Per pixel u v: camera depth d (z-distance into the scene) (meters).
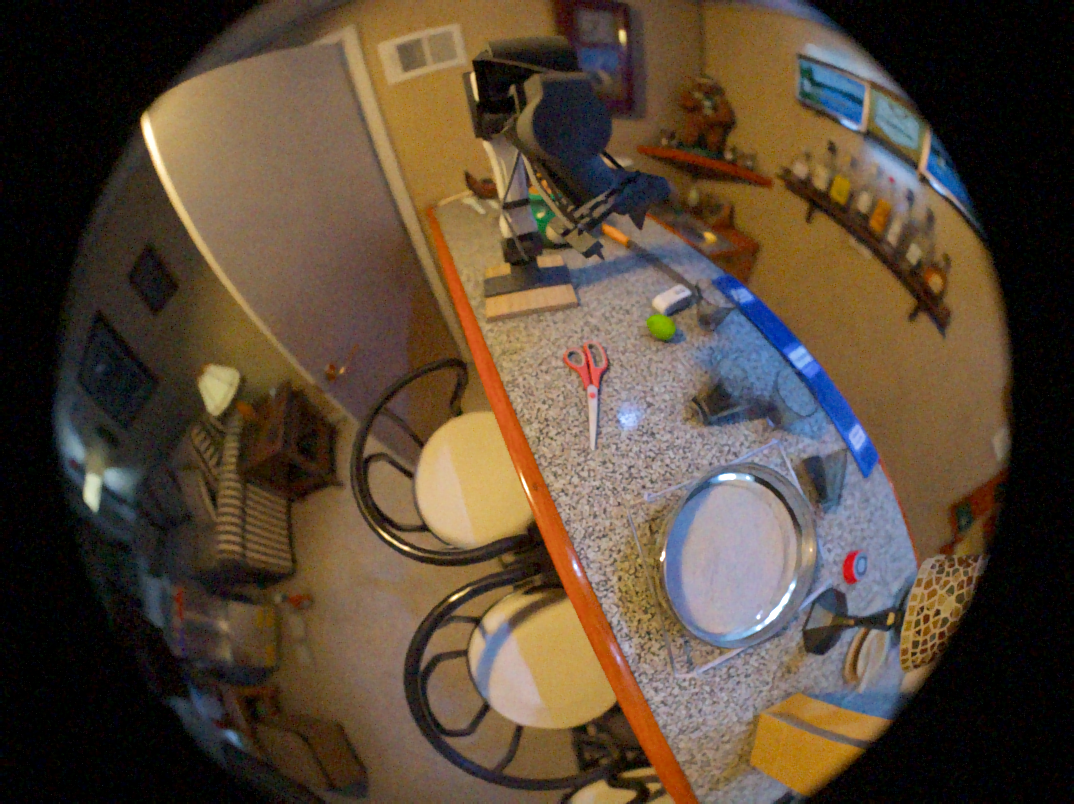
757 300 0.576
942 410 0.354
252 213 0.418
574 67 0.144
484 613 0.574
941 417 0.361
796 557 0.266
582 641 0.485
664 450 0.438
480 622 0.559
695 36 0.533
